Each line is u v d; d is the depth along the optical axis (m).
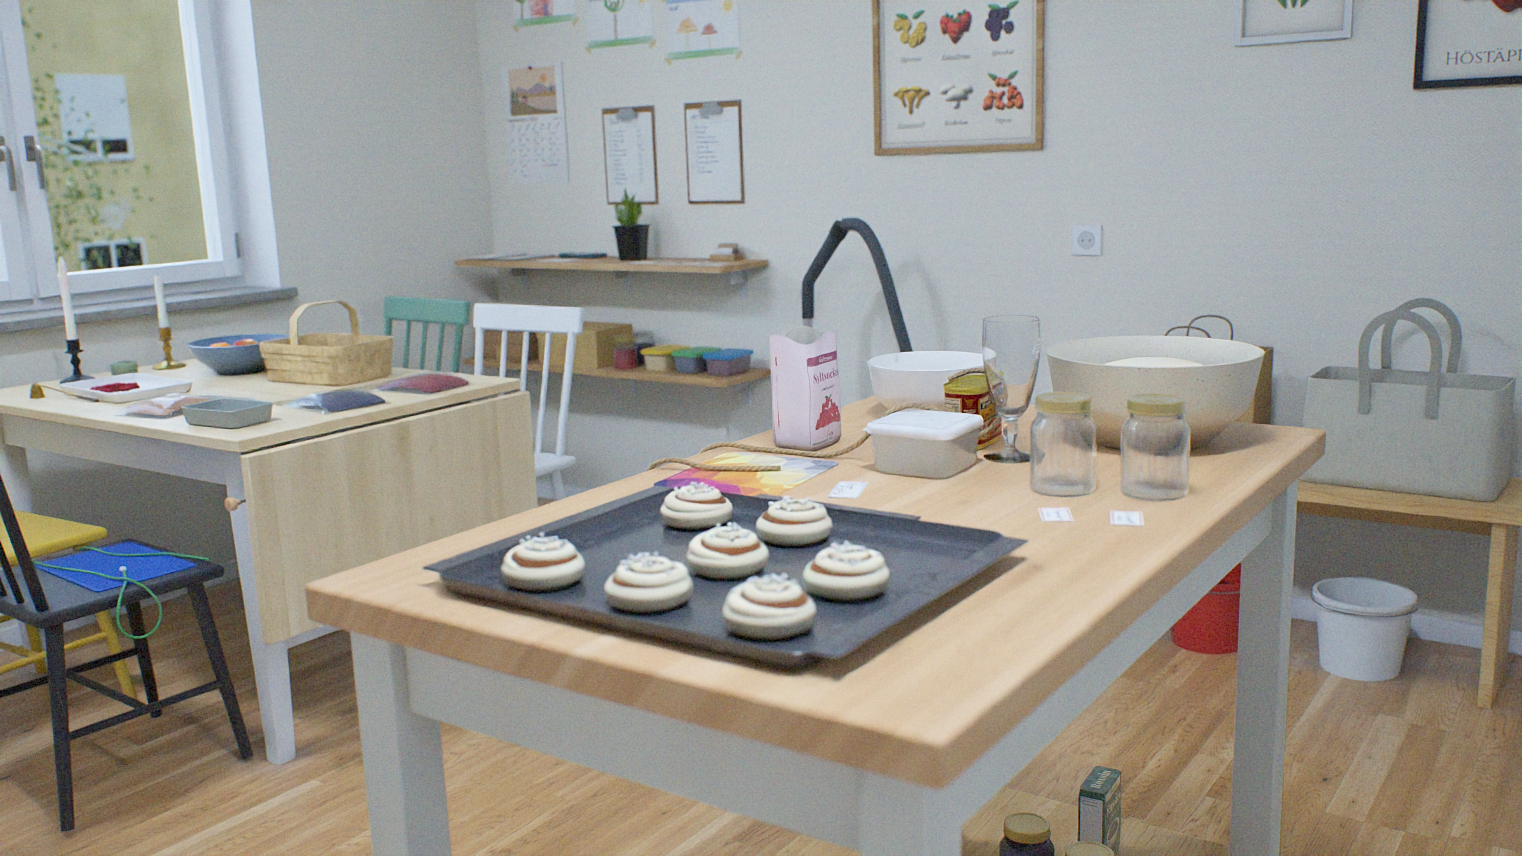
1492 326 3.156
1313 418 3.097
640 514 1.445
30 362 3.651
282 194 4.254
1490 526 3.103
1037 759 2.786
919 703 0.942
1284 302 3.417
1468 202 3.136
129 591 2.658
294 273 4.316
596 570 1.264
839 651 0.991
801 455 1.721
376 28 4.495
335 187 4.417
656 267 4.255
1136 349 1.839
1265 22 3.313
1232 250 3.467
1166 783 2.662
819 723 0.936
